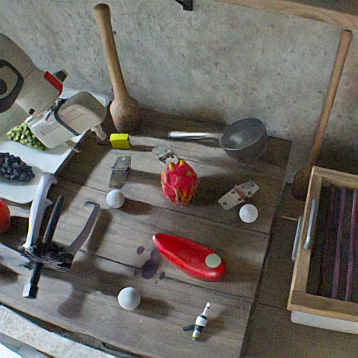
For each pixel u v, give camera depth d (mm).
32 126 659
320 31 729
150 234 707
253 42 776
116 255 659
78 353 1119
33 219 552
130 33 803
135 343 551
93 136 869
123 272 638
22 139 767
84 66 906
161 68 873
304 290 638
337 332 811
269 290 863
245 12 722
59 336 1143
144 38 809
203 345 573
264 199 822
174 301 619
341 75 804
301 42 757
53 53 885
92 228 689
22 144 787
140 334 564
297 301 621
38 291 572
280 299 851
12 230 643
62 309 561
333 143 976
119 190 769
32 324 1146
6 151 776
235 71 846
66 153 766
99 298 592
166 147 885
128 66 884
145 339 560
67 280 601
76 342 1144
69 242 656
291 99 884
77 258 636
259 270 695
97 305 582
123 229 703
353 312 620
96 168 799
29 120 658
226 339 588
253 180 856
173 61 850
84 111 637
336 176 854
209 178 838
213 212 774
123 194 763
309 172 989
